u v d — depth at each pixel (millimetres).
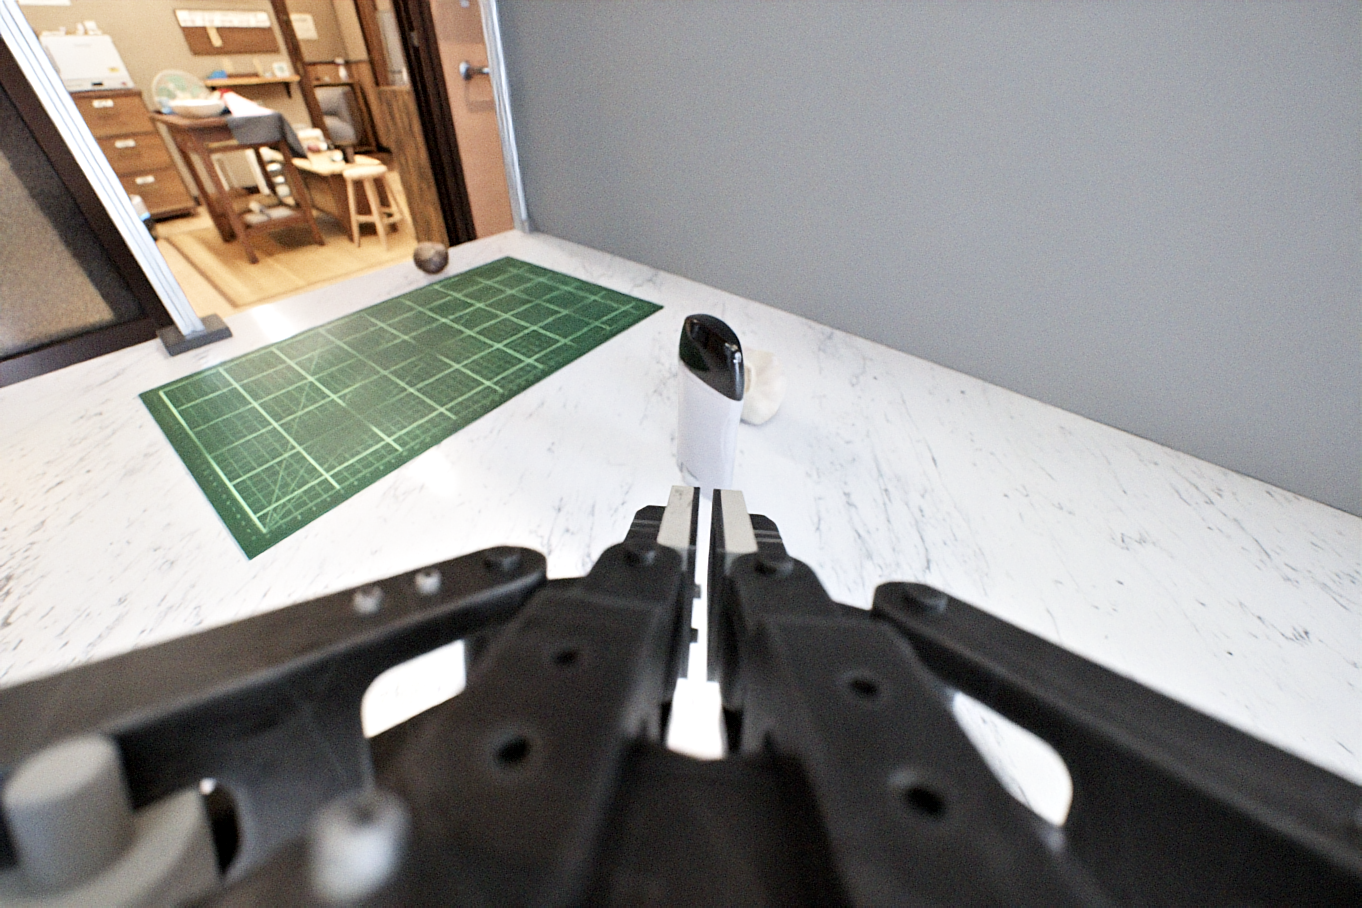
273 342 489
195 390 419
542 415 398
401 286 612
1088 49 308
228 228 3232
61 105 368
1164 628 254
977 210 393
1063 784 198
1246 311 314
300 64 4261
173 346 466
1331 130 258
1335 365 297
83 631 243
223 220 3193
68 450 357
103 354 945
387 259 2904
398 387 424
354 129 4841
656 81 531
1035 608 264
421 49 1183
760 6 428
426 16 1151
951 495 332
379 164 3089
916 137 398
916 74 377
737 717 65
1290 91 261
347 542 294
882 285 474
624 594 55
